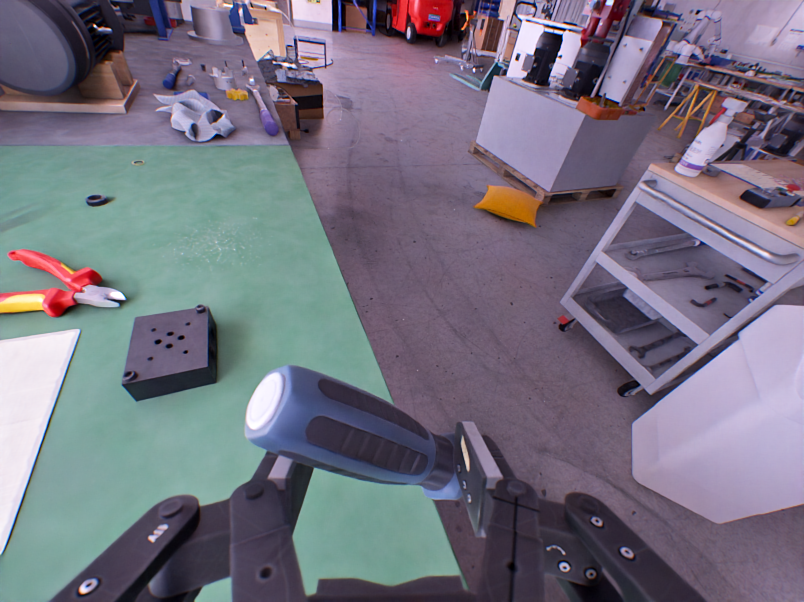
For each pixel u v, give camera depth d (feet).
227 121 2.644
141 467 0.946
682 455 3.359
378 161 9.819
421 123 13.139
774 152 11.535
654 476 3.711
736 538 3.652
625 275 4.320
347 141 10.638
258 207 2.007
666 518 3.702
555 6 23.509
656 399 4.881
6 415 0.991
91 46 2.478
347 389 0.360
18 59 2.150
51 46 2.165
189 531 0.265
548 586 3.120
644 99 25.606
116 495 0.892
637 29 7.787
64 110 2.600
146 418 1.044
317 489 0.967
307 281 1.597
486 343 5.215
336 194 8.020
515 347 5.239
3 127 2.293
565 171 8.623
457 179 9.664
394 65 21.425
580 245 7.863
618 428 4.443
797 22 28.006
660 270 4.609
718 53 32.367
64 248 1.533
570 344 5.453
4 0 1.975
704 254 5.135
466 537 3.312
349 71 18.249
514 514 0.284
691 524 3.693
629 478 3.972
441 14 28.716
